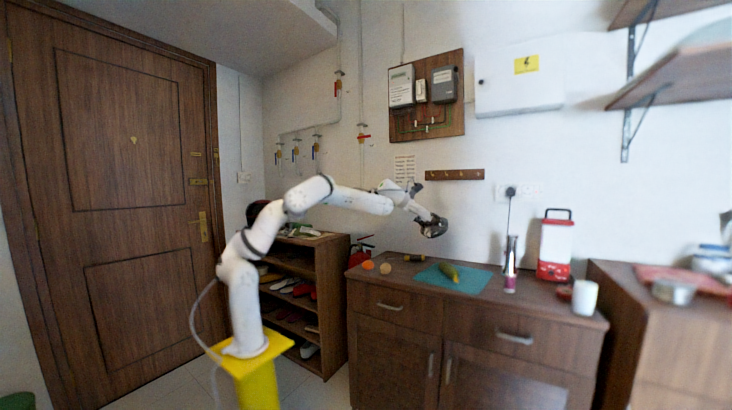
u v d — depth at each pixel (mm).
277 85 1749
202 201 1547
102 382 1109
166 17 1063
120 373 1175
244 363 681
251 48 1395
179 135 1392
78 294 1034
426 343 859
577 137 840
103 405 1113
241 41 1316
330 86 1470
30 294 891
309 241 1297
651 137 721
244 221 1826
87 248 1060
